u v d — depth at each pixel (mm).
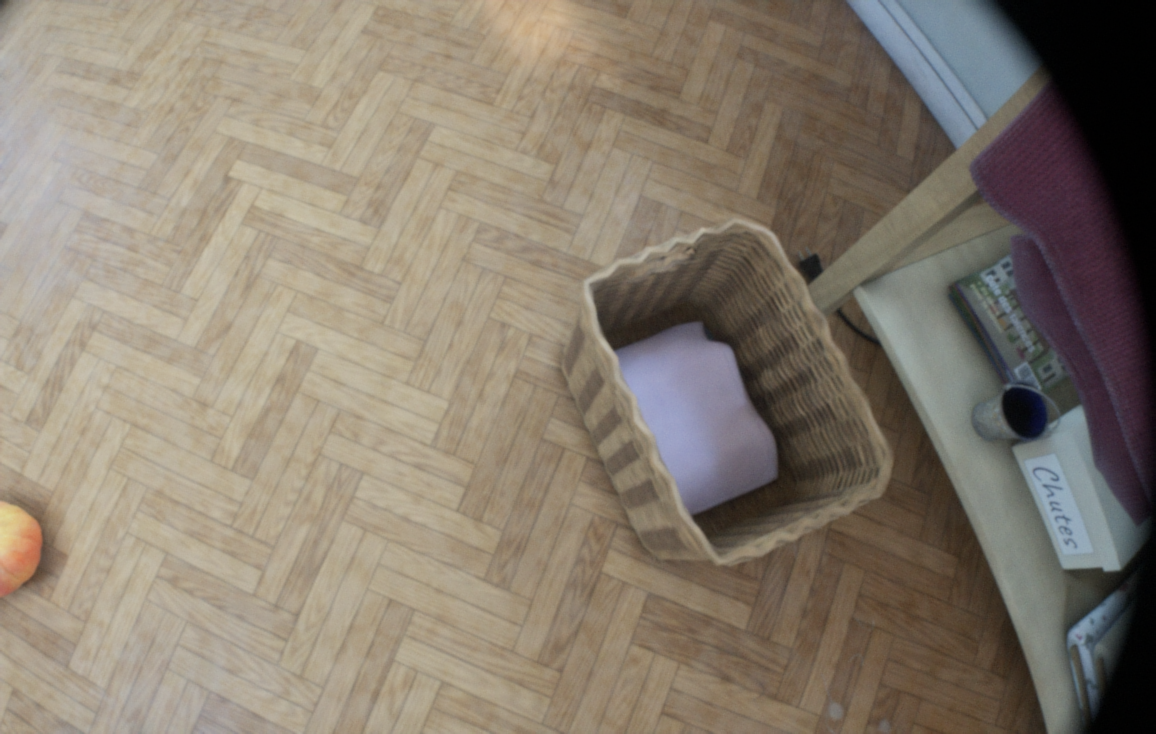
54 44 1198
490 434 997
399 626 932
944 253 830
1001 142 429
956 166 581
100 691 906
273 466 986
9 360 1029
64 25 1211
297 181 1101
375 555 955
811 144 1121
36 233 1086
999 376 789
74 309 1049
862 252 778
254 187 1099
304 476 982
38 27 1216
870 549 954
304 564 952
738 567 949
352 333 1035
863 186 1101
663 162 1108
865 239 763
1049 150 385
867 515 966
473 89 1145
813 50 1175
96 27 1204
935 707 897
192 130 1131
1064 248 428
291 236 1076
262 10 1199
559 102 1138
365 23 1186
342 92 1146
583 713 903
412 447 992
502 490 977
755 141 1121
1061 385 786
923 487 975
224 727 897
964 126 1082
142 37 1191
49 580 944
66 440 996
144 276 1062
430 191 1095
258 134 1126
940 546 954
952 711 894
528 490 977
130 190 1103
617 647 924
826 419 815
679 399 931
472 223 1080
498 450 991
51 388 1017
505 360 1024
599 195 1092
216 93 1150
